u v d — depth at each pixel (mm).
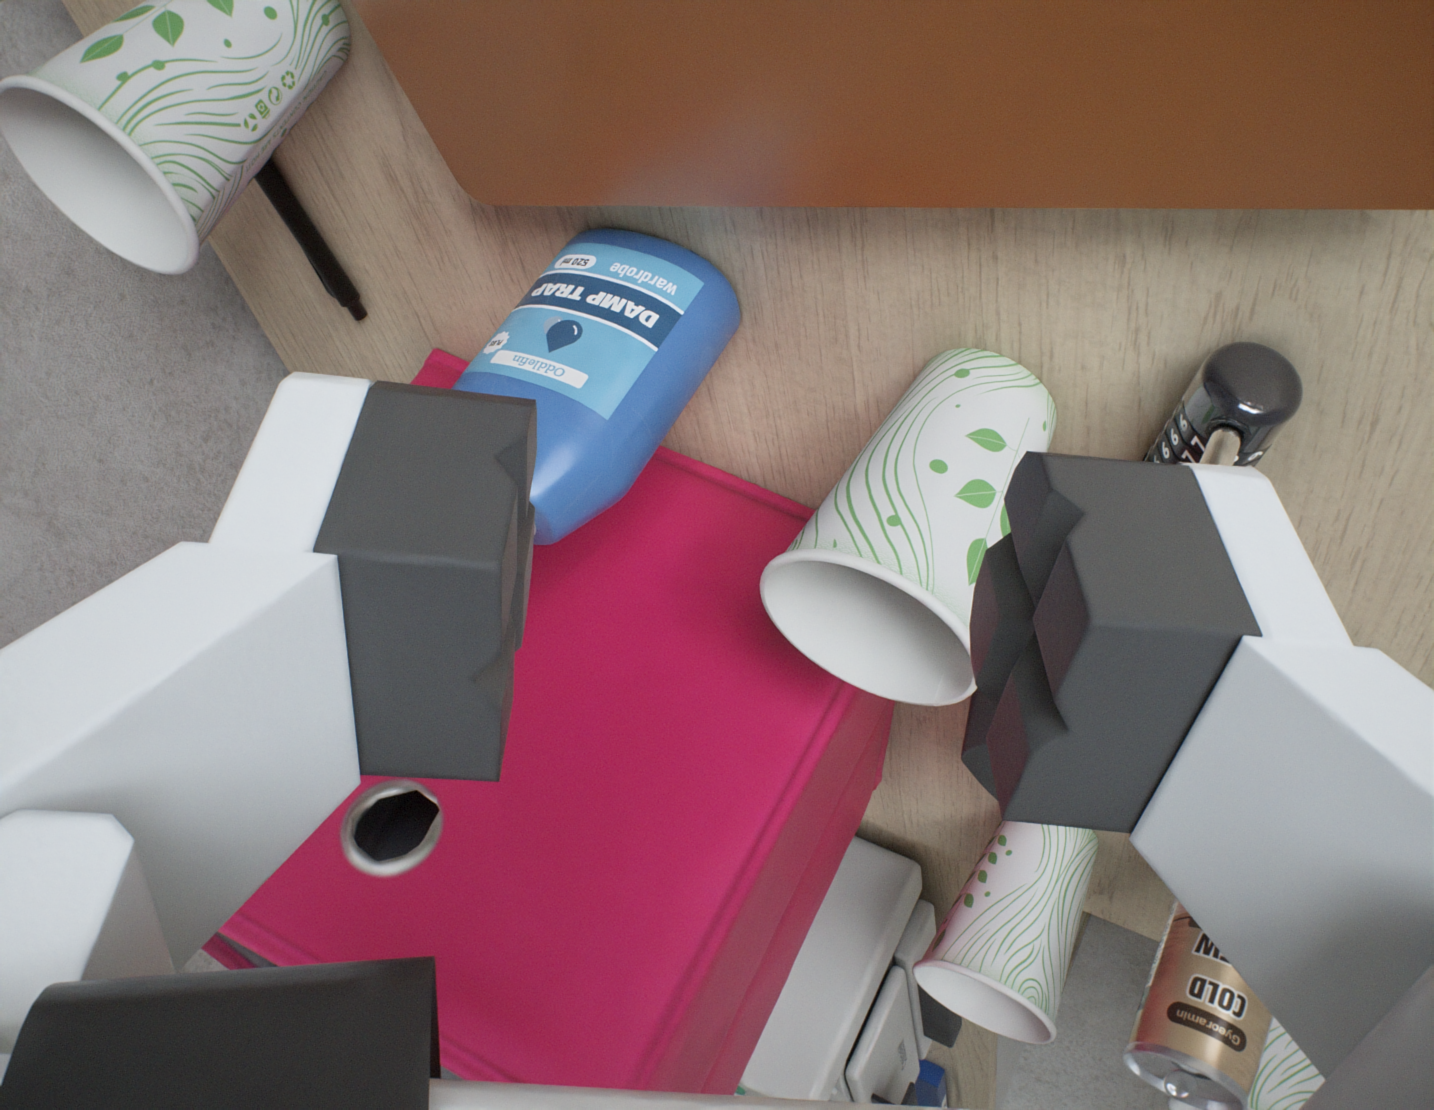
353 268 622
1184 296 396
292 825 70
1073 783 76
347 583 65
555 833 500
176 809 60
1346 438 408
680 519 581
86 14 563
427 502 67
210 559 62
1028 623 81
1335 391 396
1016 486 82
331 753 71
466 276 580
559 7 388
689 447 602
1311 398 403
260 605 60
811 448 555
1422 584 442
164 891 62
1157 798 76
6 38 579
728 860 494
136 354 690
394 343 661
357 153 547
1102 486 76
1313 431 413
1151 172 334
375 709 72
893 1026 960
